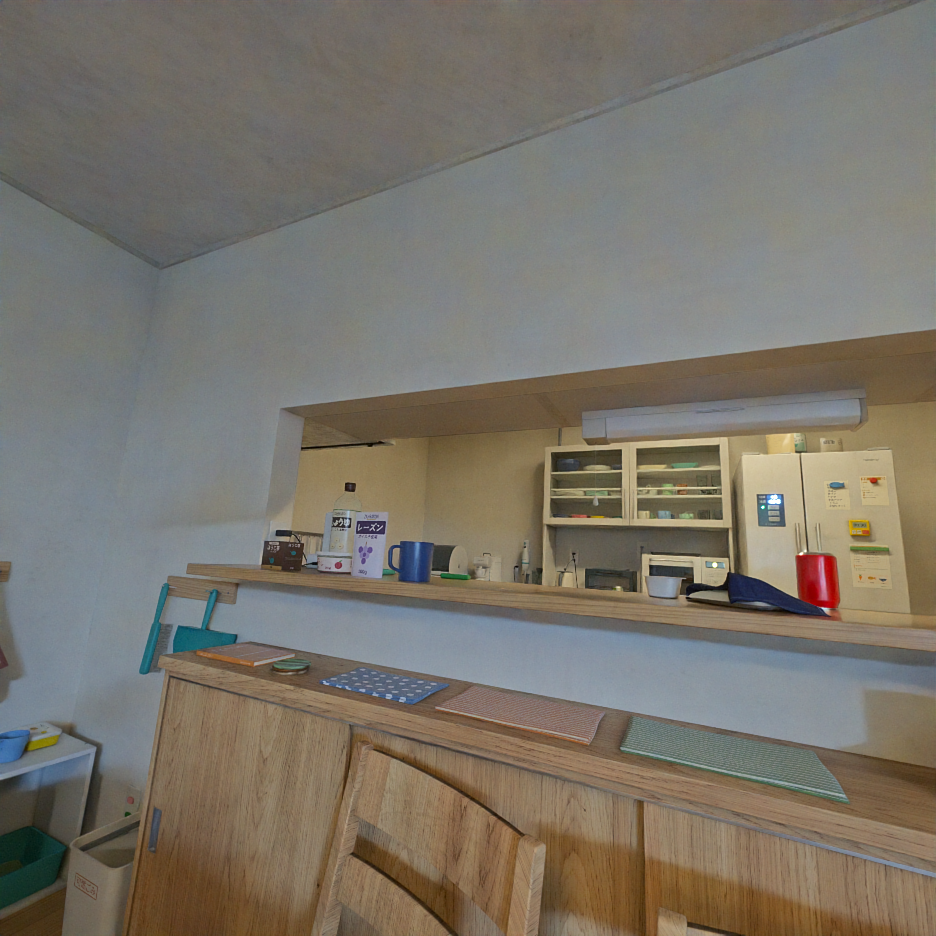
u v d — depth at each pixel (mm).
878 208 976
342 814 837
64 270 1851
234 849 1046
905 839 582
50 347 1802
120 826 1422
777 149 1087
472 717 896
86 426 1902
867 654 850
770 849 652
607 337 1179
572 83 1255
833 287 985
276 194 1711
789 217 1048
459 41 1169
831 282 988
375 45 1190
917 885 585
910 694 816
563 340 1230
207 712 1160
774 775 701
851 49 1059
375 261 1586
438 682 1112
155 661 1604
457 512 4123
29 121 1468
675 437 1414
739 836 669
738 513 2930
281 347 1711
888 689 829
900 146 981
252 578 1210
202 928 1043
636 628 1023
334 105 1356
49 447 1790
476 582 1198
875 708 832
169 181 1679
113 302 2006
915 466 2833
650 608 794
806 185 1045
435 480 4284
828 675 868
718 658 947
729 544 2909
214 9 1131
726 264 1087
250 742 1084
